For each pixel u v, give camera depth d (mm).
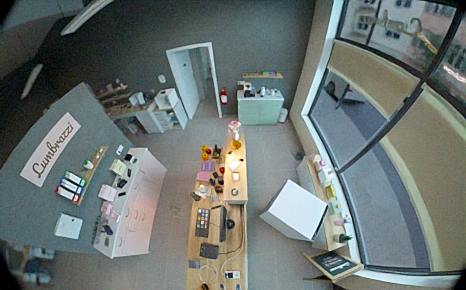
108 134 1383
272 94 2730
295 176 2361
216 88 2894
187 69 3084
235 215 1319
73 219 584
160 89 2814
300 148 2811
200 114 3805
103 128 1285
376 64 805
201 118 3670
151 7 1304
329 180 1610
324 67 1819
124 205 1207
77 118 848
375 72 851
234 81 2765
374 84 908
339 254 1026
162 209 1978
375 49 753
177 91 2911
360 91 1149
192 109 3694
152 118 2849
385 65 692
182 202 2093
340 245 1037
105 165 1297
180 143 3055
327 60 1702
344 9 918
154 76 2506
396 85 626
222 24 1766
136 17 1371
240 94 2793
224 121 3529
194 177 2441
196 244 1091
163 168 2352
